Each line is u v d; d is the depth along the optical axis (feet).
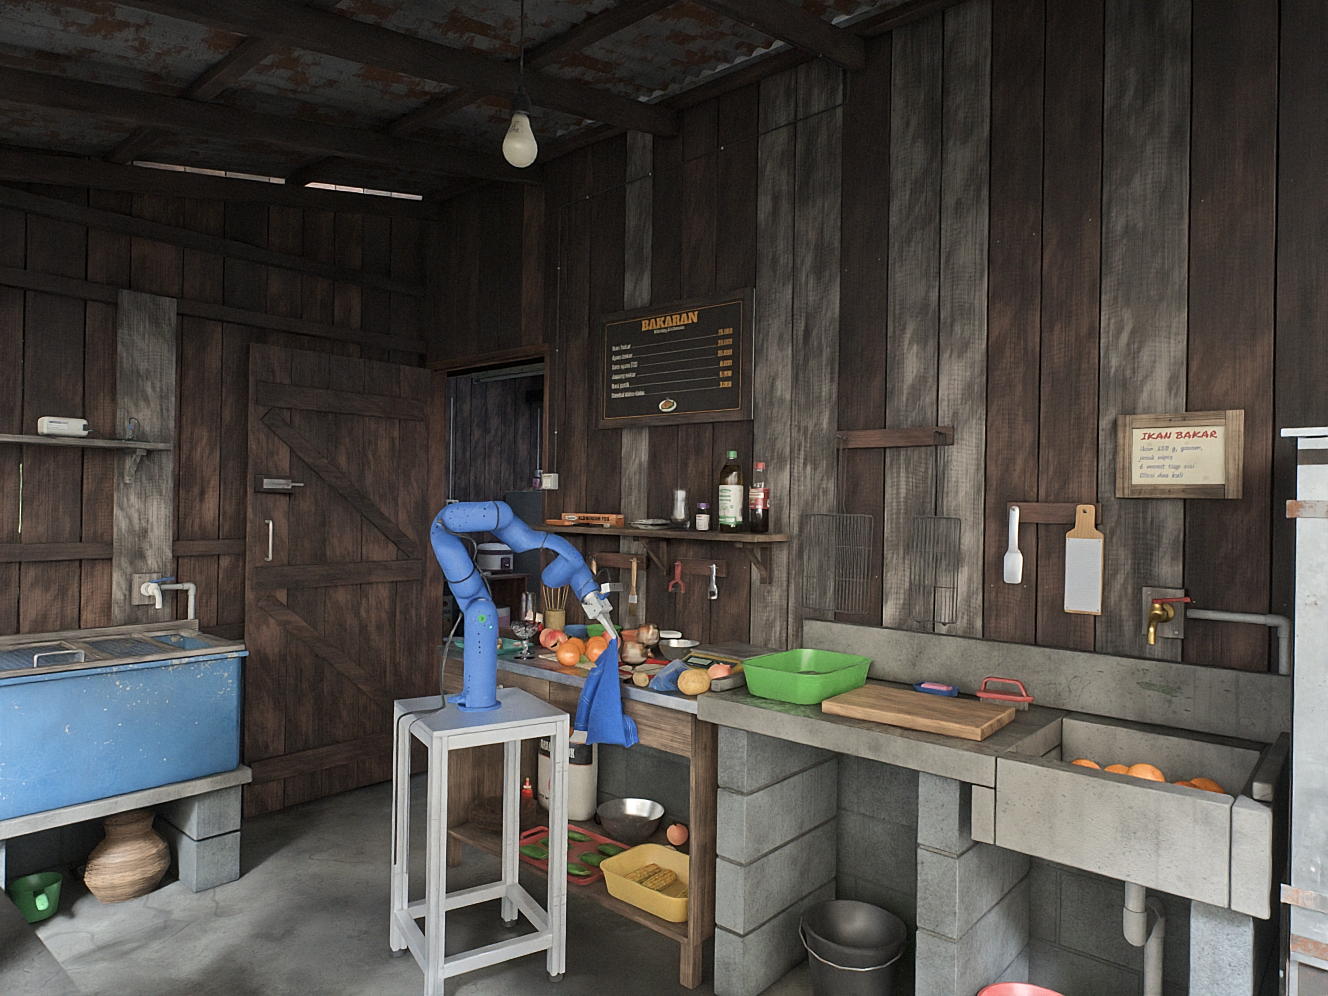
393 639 13.308
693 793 7.775
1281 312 6.412
